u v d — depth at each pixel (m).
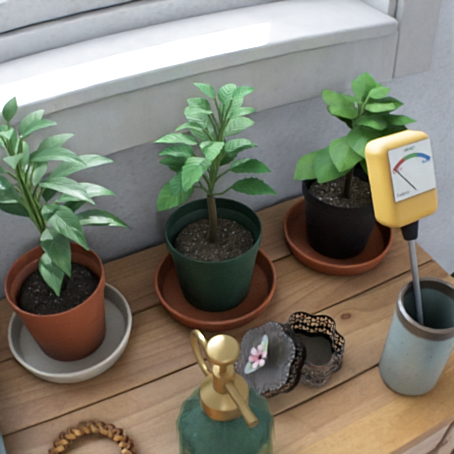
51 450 0.453
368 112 0.557
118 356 0.533
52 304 0.502
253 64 0.573
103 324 0.538
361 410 0.497
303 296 0.600
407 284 0.476
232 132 0.500
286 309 0.587
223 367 0.376
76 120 0.518
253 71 0.578
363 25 0.596
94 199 0.598
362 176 0.639
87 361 0.533
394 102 0.532
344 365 0.534
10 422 0.485
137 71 0.511
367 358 0.540
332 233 0.603
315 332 0.557
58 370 0.524
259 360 0.495
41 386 0.516
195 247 0.556
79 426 0.477
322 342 0.555
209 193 0.525
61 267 0.421
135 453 0.455
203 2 0.608
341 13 0.621
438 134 0.809
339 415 0.494
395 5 0.623
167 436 0.480
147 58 0.531
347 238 0.605
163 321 0.576
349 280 0.616
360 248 0.628
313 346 0.551
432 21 0.649
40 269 0.439
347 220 0.584
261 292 0.598
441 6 0.657
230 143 0.513
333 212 0.578
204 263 0.516
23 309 0.500
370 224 0.603
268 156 0.678
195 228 0.573
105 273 0.626
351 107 0.531
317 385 0.514
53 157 0.396
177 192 0.481
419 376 0.481
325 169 0.528
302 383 0.520
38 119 0.416
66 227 0.412
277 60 0.583
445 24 0.679
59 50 0.554
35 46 0.549
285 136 0.671
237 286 0.556
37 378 0.522
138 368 0.534
